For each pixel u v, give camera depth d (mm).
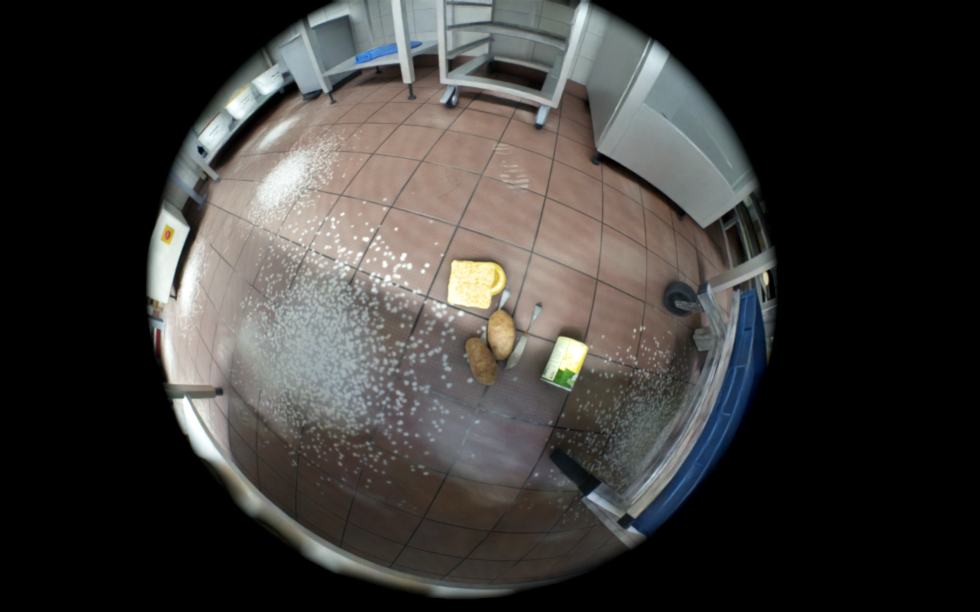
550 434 418
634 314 495
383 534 303
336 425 414
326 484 351
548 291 510
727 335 200
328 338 472
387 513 338
